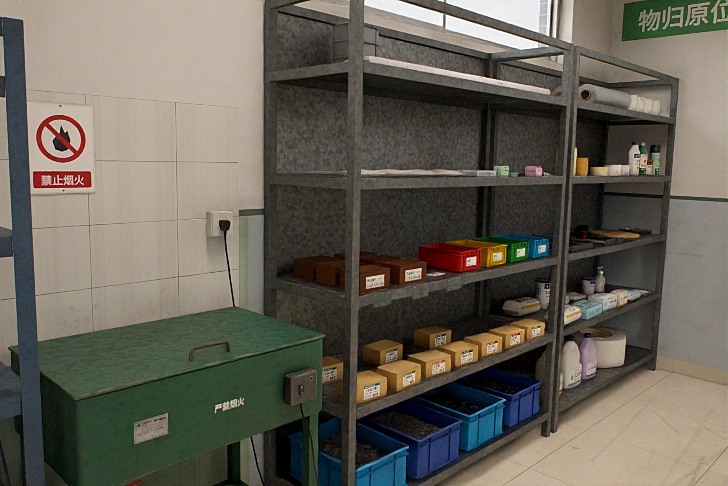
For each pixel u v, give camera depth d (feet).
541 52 10.084
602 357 12.738
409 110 9.522
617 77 14.357
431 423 9.081
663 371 14.021
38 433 4.602
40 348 5.678
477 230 11.180
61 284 6.131
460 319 11.086
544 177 9.524
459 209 10.719
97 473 4.758
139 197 6.617
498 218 11.638
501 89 8.430
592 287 13.319
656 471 9.407
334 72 6.683
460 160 10.594
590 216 14.470
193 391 5.298
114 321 6.560
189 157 6.991
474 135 10.812
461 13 7.630
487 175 8.505
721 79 12.837
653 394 12.594
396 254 9.652
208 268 7.316
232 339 6.099
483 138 10.954
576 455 9.887
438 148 10.129
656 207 13.959
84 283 6.292
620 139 14.418
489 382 10.872
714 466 9.592
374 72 6.655
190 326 6.532
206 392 5.392
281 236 7.995
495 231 11.610
